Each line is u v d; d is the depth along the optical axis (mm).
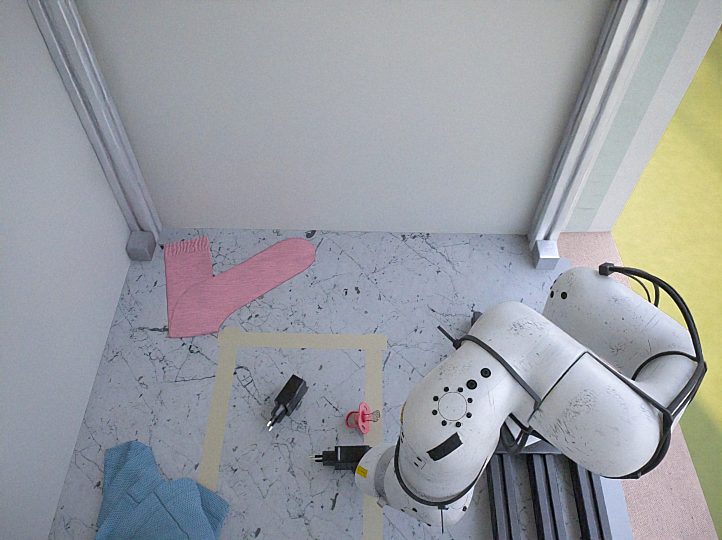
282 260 1047
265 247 1067
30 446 729
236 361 931
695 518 1502
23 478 713
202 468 830
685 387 478
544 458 817
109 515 773
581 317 635
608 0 722
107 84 838
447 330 969
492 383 460
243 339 954
